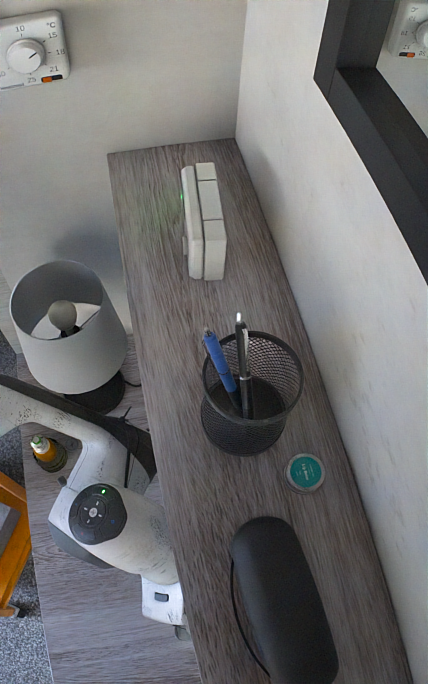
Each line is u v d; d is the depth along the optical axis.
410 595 0.374
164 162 0.656
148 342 0.527
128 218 0.606
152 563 0.530
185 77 0.586
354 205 0.373
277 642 0.360
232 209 0.620
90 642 0.783
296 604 0.376
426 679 0.352
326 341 0.488
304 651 0.358
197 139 0.680
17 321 0.764
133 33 0.516
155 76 0.575
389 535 0.405
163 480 0.459
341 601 0.412
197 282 0.565
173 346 0.526
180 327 0.537
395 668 0.382
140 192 0.628
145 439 0.629
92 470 0.600
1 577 1.349
